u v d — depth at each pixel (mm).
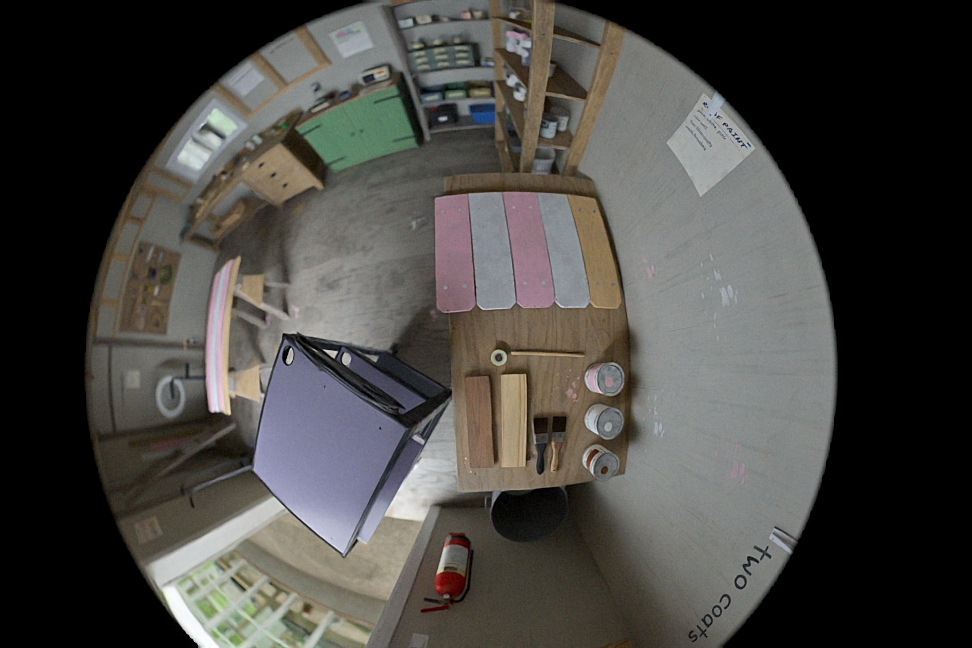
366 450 630
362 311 1735
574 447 809
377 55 519
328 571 1864
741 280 210
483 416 827
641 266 621
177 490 839
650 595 358
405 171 1690
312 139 1156
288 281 1832
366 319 1731
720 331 314
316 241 1793
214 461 1796
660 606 276
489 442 825
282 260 1848
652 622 257
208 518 807
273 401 672
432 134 1657
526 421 811
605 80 233
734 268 222
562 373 812
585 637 404
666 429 551
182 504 727
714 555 190
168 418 1303
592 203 746
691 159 193
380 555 1765
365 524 736
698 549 261
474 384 829
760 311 169
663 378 578
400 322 1701
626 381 782
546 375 819
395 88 849
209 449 1945
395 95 929
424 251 1675
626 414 783
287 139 1029
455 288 815
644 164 392
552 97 688
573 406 809
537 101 466
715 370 342
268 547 2003
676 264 438
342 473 642
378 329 1721
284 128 890
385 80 809
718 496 266
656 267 538
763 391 176
